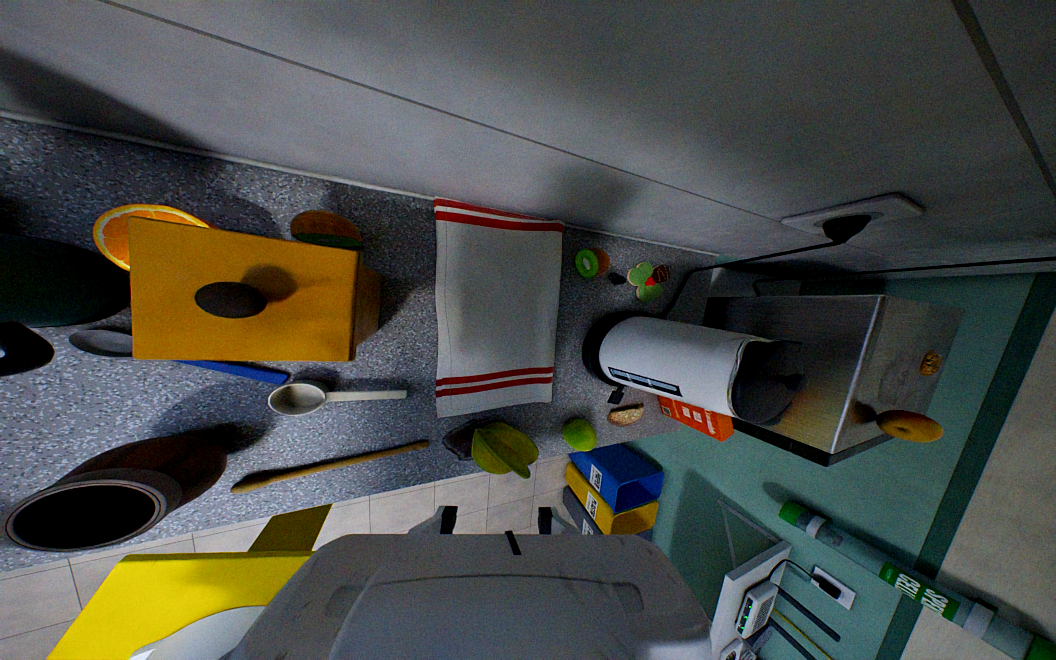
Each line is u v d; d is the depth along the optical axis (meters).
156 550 0.952
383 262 0.294
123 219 0.189
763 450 0.955
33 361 0.166
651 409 0.522
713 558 1.113
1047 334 0.523
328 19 0.113
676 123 0.164
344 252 0.171
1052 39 0.106
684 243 0.443
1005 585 0.556
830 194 0.246
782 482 0.903
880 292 0.715
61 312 0.187
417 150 0.208
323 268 0.168
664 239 0.425
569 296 0.397
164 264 0.141
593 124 0.169
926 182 0.217
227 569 0.348
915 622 0.656
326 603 0.108
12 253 0.163
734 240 0.411
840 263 0.535
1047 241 0.344
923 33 0.107
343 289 0.174
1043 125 0.151
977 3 0.096
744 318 0.497
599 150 0.196
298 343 0.170
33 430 0.219
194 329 0.150
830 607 0.793
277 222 0.253
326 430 0.305
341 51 0.127
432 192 0.287
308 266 0.165
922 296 0.654
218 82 0.150
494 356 0.366
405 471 0.351
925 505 0.646
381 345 0.310
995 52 0.112
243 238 0.151
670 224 0.352
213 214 0.235
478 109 0.161
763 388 0.244
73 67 0.145
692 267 0.489
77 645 0.304
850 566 0.757
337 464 0.306
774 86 0.134
